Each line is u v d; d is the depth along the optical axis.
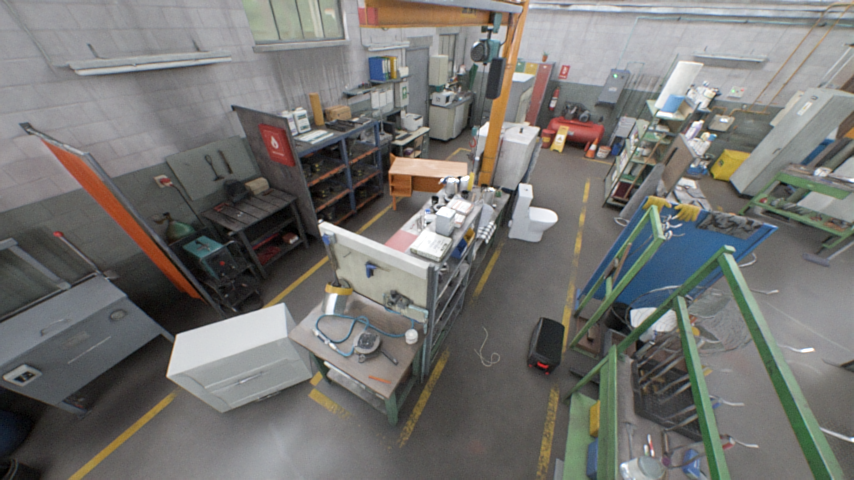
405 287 1.754
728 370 1.111
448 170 4.362
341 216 4.286
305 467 2.050
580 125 6.996
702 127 6.268
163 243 2.063
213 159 2.984
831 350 2.967
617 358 1.863
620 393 1.694
